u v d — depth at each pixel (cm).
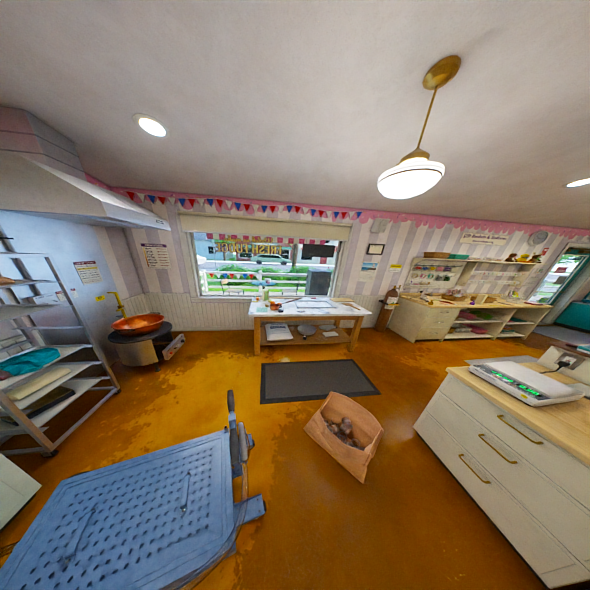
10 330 116.1
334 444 104.8
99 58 73.8
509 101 86.8
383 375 194.8
